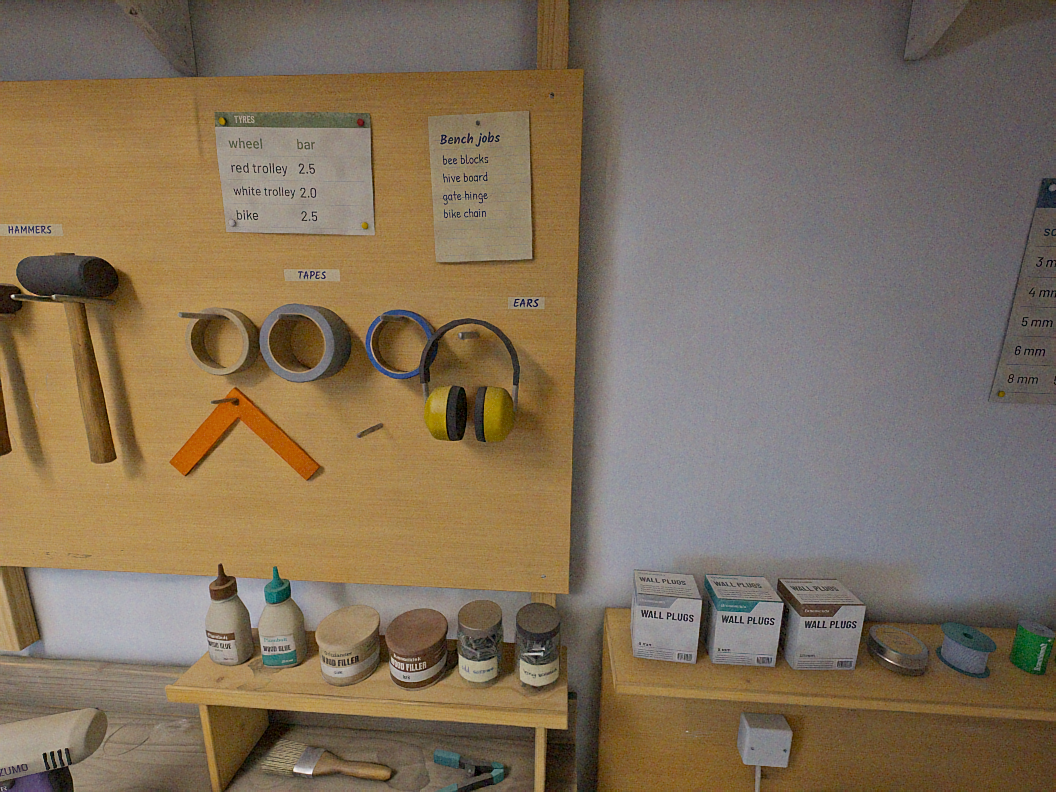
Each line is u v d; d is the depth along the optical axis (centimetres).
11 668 81.6
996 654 64.0
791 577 71.3
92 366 63.6
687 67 58.2
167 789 69.2
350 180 59.2
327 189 59.7
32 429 69.9
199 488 70.0
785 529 69.8
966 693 57.5
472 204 58.7
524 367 62.9
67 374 67.6
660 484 69.7
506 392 58.4
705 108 59.0
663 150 60.3
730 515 69.9
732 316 64.0
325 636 64.5
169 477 70.0
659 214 61.9
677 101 59.0
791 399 65.8
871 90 57.3
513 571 69.3
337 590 77.3
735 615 60.1
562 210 58.4
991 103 56.8
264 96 58.0
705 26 57.1
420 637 64.5
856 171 59.3
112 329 65.7
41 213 63.0
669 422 67.6
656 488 69.9
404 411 65.3
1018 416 64.2
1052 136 57.0
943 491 67.0
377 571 70.9
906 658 59.7
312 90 57.5
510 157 57.3
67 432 69.6
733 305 63.7
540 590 69.7
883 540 69.1
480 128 56.9
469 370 63.5
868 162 59.0
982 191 58.8
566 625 75.7
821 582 63.8
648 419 67.8
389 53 60.1
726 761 75.8
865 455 66.7
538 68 56.4
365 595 77.1
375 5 59.1
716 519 70.2
